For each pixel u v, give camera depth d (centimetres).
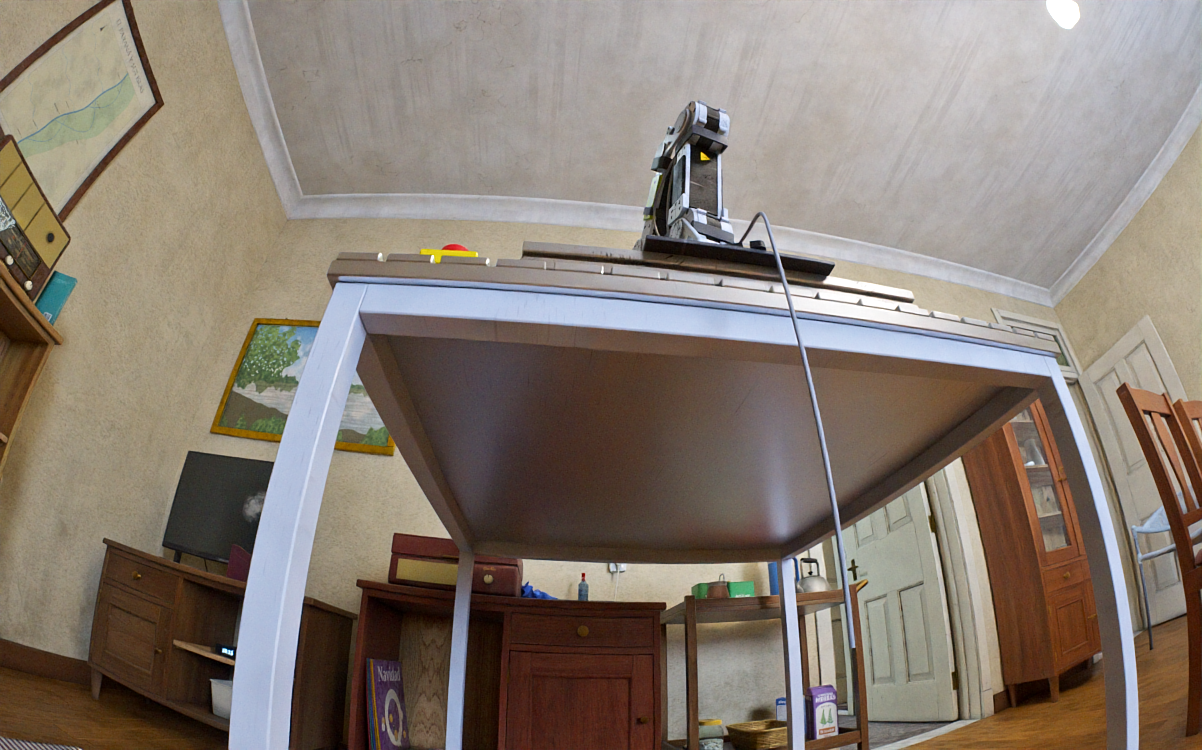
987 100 200.9
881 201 273.4
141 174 138.1
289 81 204.9
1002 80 187.9
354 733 106.9
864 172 257.0
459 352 57.1
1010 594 178.1
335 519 184.8
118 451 140.7
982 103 203.3
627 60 211.7
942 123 220.2
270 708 25.9
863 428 73.3
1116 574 37.5
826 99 220.9
